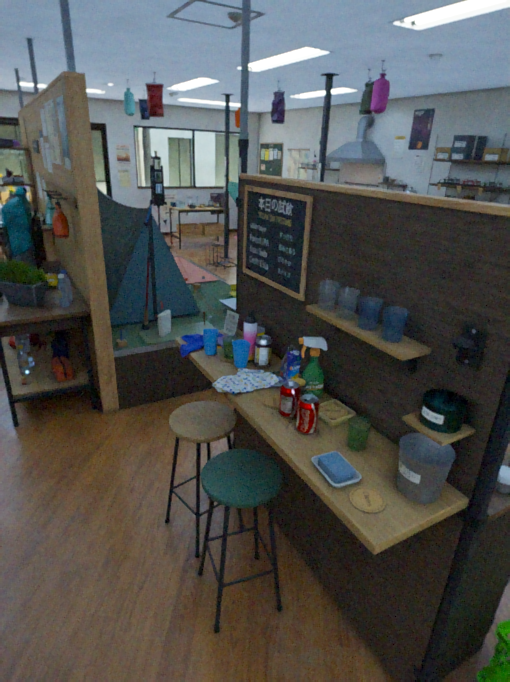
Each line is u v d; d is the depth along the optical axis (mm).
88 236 2601
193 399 3283
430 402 1128
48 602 1786
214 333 1853
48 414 3027
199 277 4699
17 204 3321
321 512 1752
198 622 1734
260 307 1912
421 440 1154
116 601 1801
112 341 3109
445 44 3301
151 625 1716
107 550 2026
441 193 5973
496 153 4880
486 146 5331
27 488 2371
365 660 1627
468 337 1039
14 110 7438
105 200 4291
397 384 1274
